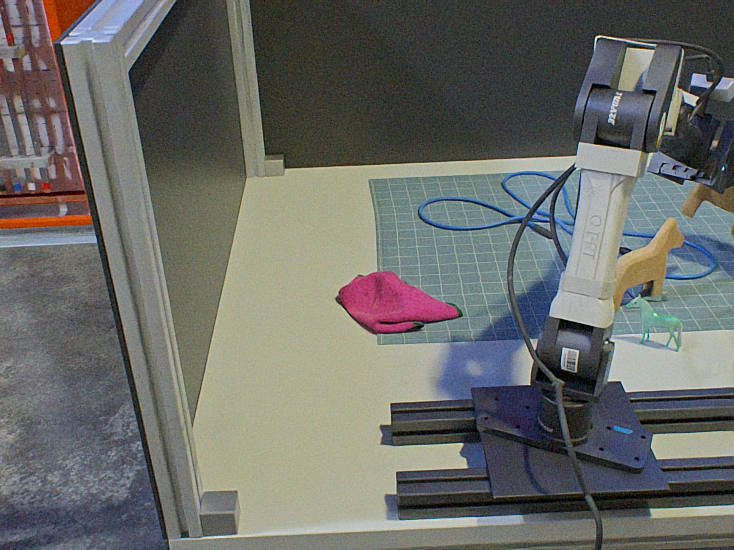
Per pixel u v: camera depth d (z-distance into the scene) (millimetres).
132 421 2553
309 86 1783
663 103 916
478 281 1442
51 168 3664
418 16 1716
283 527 995
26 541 2168
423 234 1591
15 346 2911
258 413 1171
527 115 1828
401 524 992
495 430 1042
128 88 747
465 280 1446
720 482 979
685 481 979
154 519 2216
